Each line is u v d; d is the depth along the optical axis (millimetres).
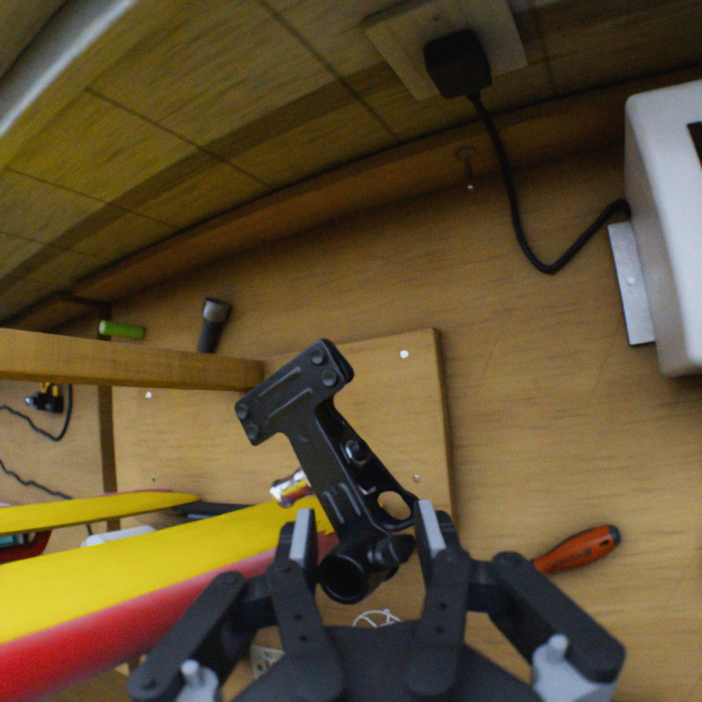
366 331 469
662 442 328
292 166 415
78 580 180
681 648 297
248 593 150
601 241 363
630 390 344
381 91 319
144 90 285
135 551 234
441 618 120
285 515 332
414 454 415
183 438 563
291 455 480
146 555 226
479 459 403
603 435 352
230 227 488
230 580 147
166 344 619
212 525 306
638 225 303
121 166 374
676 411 324
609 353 355
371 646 119
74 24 217
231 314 562
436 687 94
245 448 512
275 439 492
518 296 397
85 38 204
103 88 274
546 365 381
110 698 2072
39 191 385
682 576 306
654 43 255
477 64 245
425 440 411
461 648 115
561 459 368
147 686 103
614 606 331
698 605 296
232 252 558
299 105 328
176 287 618
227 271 572
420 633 115
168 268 585
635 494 334
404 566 428
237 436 519
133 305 666
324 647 113
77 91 238
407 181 422
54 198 403
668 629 305
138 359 367
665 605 310
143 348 373
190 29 238
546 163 390
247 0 223
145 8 189
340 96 322
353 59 283
